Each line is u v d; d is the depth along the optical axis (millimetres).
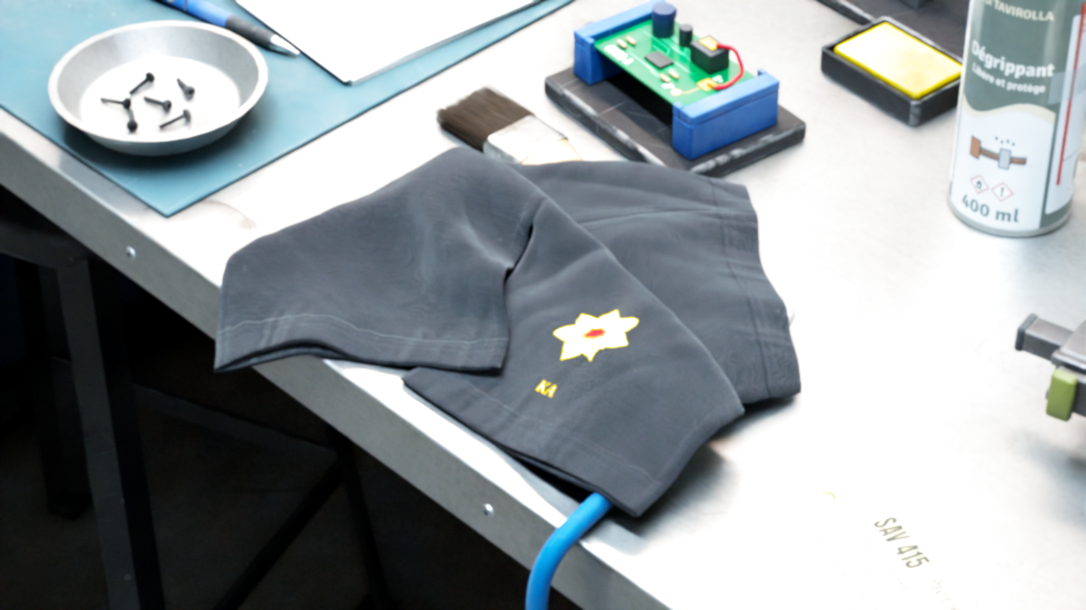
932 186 1381
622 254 1292
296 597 2388
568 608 2377
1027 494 1194
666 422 1185
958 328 1288
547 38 1495
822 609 1136
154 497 2493
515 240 1304
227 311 1301
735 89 1381
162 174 1385
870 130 1422
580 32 1425
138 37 1448
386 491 2500
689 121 1364
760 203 1370
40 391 2366
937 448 1219
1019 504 1189
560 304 1263
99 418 1893
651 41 1426
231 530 2458
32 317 2300
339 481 2236
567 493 1195
